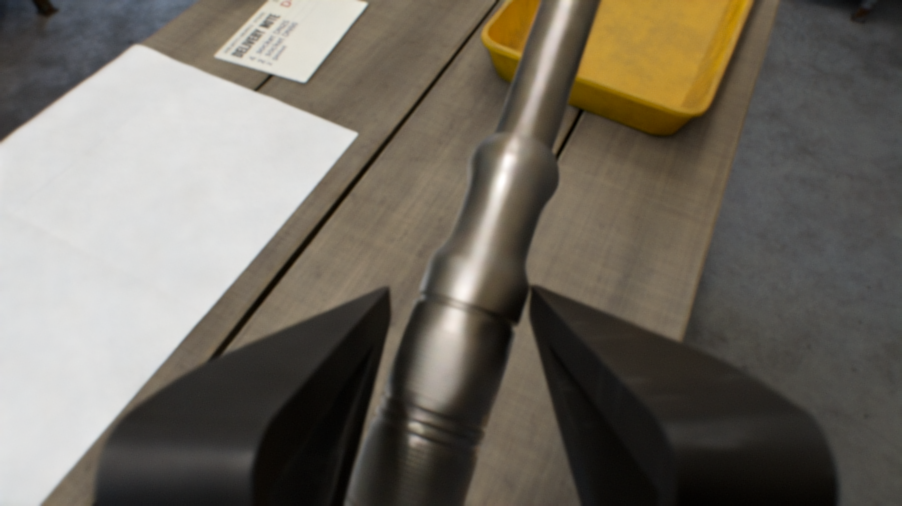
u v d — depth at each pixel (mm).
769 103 1865
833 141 1770
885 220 1594
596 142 530
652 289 439
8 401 376
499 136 142
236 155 506
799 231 1563
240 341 404
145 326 408
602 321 111
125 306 417
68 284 425
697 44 613
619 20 635
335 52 596
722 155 525
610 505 100
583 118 548
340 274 438
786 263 1500
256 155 507
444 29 625
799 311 1418
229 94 552
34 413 371
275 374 87
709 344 1358
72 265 435
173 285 428
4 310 413
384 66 585
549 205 485
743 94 574
